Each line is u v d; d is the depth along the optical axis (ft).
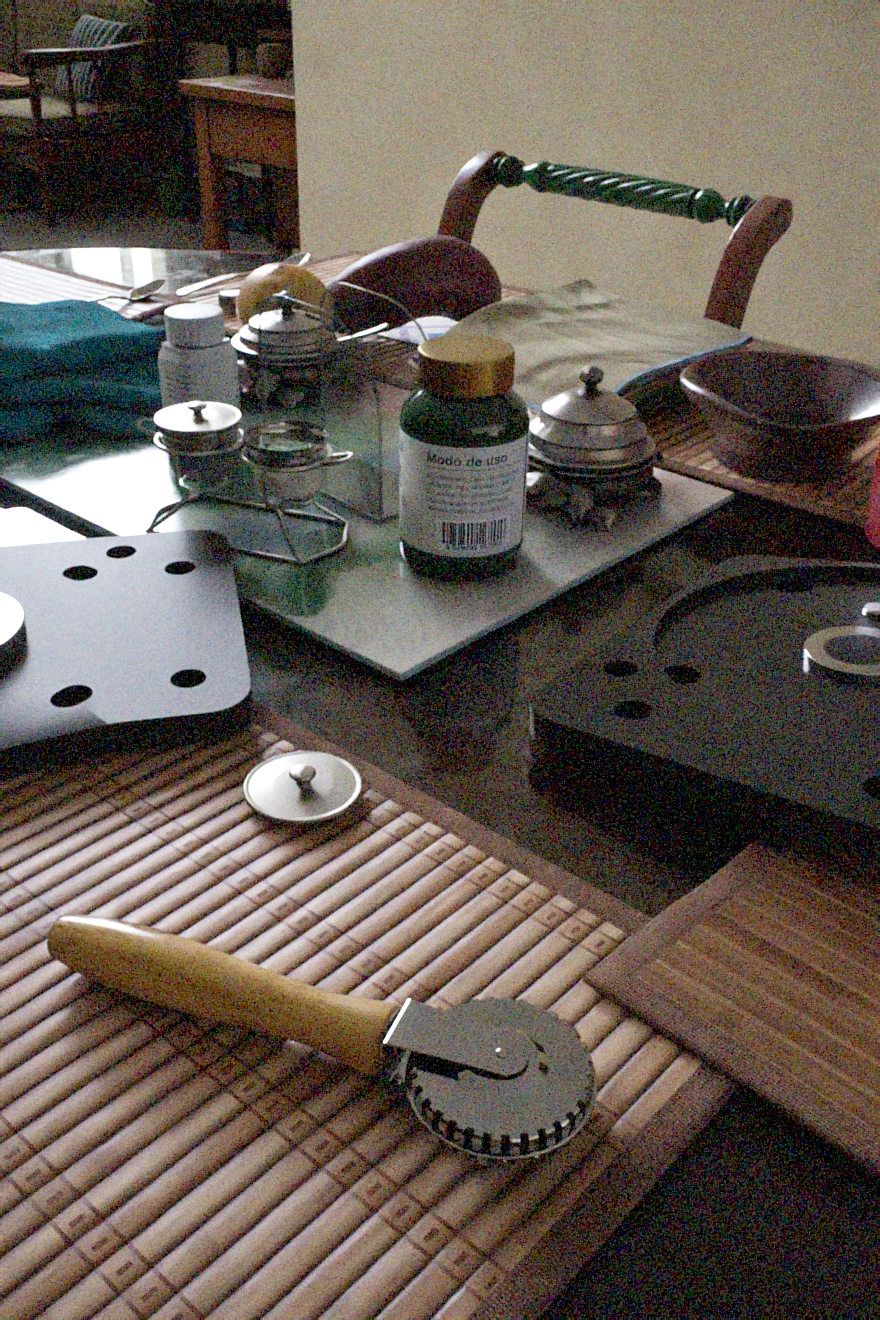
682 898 1.531
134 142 16.725
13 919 1.494
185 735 1.786
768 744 1.683
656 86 6.641
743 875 1.581
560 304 3.400
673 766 1.663
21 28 18.266
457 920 1.503
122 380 2.987
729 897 1.542
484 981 1.418
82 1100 1.269
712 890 1.552
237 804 1.693
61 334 3.020
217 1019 1.329
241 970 1.328
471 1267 1.118
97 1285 1.098
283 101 8.838
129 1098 1.272
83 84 16.566
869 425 2.568
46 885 1.547
